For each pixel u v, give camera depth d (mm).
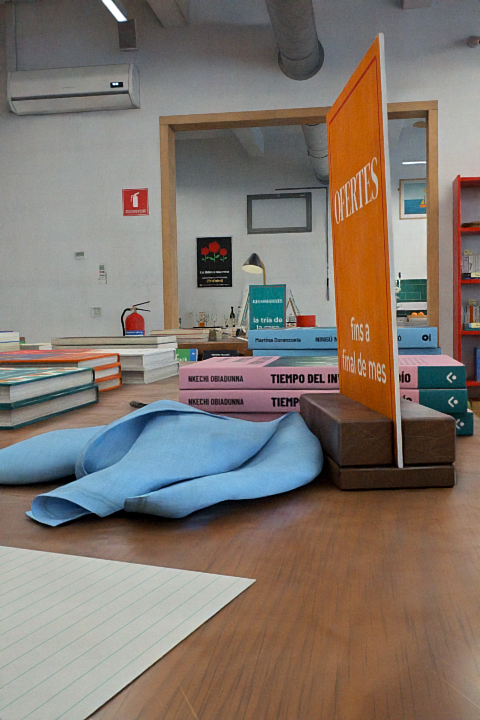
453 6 5611
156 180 6006
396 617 221
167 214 5993
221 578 256
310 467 386
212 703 174
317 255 10606
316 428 450
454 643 203
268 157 10636
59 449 405
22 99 5942
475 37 5460
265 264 10720
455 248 5526
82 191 6100
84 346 1314
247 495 345
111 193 6065
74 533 316
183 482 359
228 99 5890
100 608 231
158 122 5980
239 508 353
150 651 200
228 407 575
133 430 419
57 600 238
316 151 8423
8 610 231
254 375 574
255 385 575
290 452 397
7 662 195
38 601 238
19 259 6208
